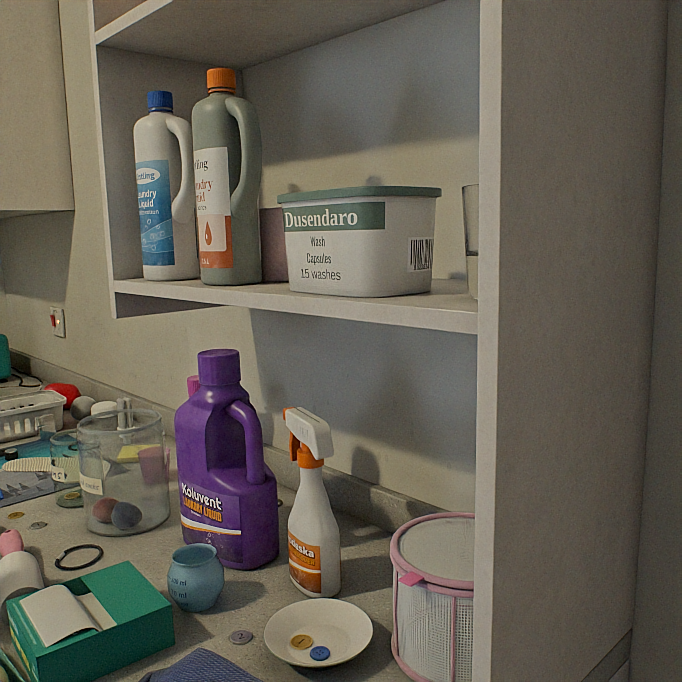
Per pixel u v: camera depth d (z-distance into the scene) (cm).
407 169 86.9
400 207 61.7
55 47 163.9
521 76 44.1
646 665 71.2
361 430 100.7
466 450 86.0
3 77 156.3
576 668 61.8
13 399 155.0
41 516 104.3
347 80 92.7
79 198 169.4
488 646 49.9
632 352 62.5
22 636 65.3
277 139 106.1
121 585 73.7
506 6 42.1
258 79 107.6
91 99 156.1
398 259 62.8
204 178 79.6
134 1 95.8
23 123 160.8
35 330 210.6
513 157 44.4
